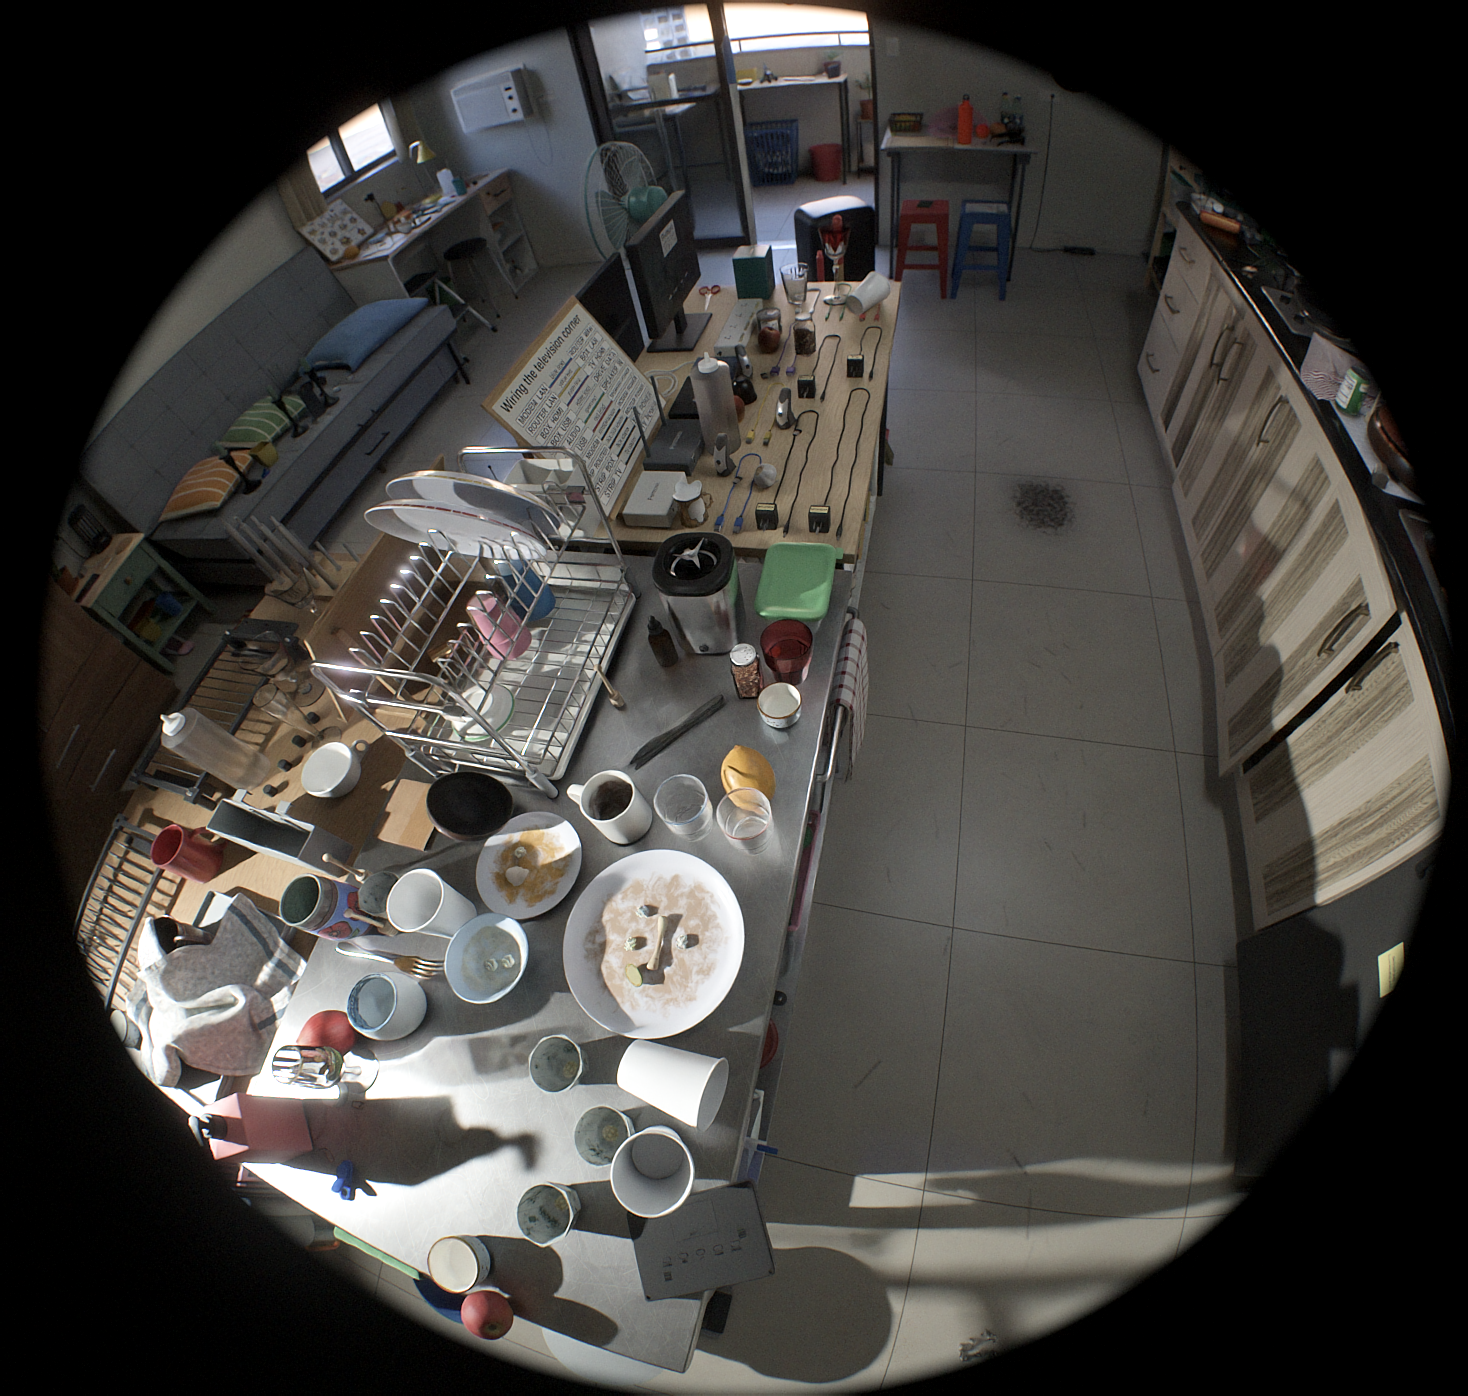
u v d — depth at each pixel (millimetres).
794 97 4289
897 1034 1402
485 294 4145
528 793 970
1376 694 993
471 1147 704
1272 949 1163
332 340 2774
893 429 2616
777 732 969
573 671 1068
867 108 4119
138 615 2448
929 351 2931
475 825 939
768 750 953
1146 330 2857
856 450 1314
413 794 993
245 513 2255
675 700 1028
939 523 2273
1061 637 1931
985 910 1525
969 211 2857
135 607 2523
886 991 1457
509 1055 762
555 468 1036
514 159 3644
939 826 1659
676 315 1651
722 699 1007
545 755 897
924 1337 1050
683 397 1463
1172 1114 1212
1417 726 862
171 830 971
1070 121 2811
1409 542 928
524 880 886
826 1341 1074
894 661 1968
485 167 3710
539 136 3492
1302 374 1223
